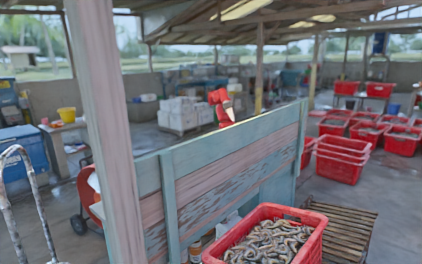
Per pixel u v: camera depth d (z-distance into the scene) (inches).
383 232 91.86
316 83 412.33
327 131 184.13
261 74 183.35
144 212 38.53
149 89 274.38
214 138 47.92
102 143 27.73
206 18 246.61
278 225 56.09
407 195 114.67
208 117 225.07
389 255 81.55
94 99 26.15
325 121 197.42
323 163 130.54
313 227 54.14
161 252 43.03
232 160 54.02
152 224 40.24
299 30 261.87
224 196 54.38
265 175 67.39
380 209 105.10
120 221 31.45
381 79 405.50
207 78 321.02
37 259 83.35
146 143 190.21
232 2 218.84
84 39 24.32
